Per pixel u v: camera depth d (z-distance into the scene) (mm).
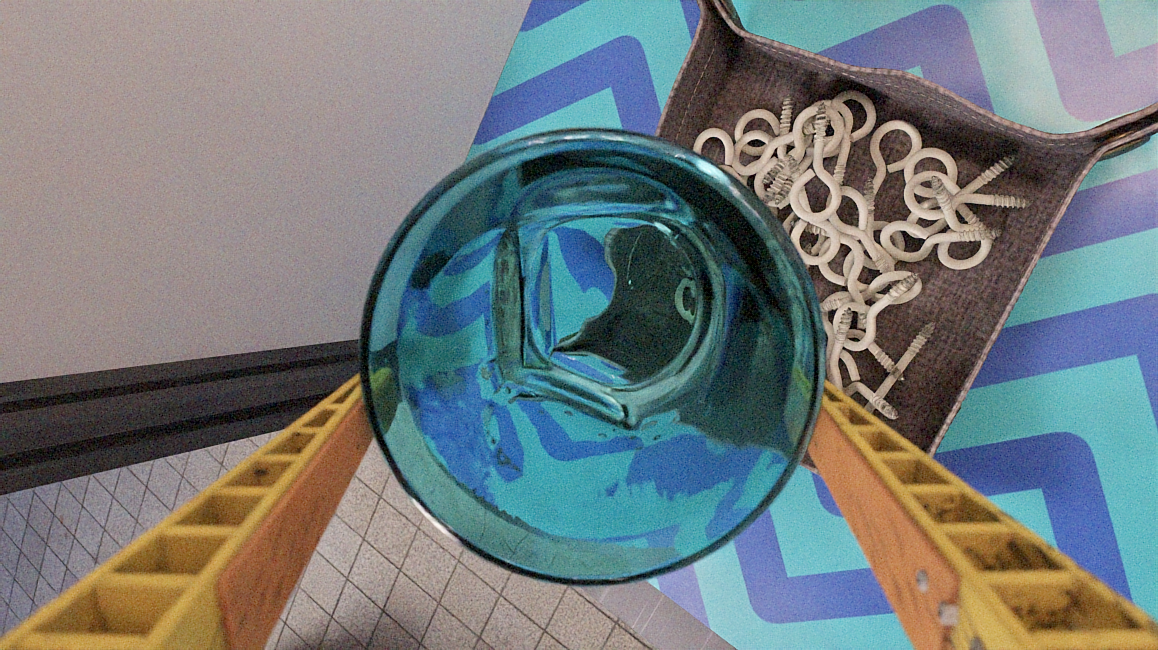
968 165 333
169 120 292
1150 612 315
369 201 405
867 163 352
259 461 123
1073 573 91
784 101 367
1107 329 316
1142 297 309
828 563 375
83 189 279
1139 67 304
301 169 357
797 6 362
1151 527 313
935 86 295
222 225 338
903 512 107
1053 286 323
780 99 367
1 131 247
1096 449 321
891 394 355
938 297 343
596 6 408
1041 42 318
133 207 299
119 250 304
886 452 125
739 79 375
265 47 309
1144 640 79
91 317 309
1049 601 90
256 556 101
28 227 270
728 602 399
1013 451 335
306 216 375
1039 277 326
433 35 380
